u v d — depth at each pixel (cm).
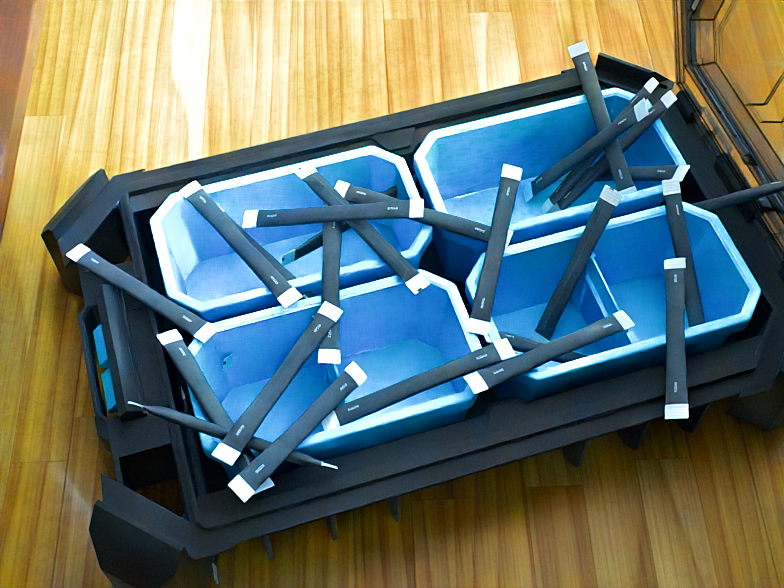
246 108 76.9
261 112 76.7
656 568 58.6
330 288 58.3
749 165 62.7
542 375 56.2
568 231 61.3
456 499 60.8
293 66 79.2
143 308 60.2
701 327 57.8
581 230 61.4
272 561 58.8
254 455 53.7
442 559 58.9
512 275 62.5
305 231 68.7
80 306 67.8
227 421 54.1
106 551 53.1
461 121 67.8
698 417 59.0
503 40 80.7
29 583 58.1
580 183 68.1
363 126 67.6
